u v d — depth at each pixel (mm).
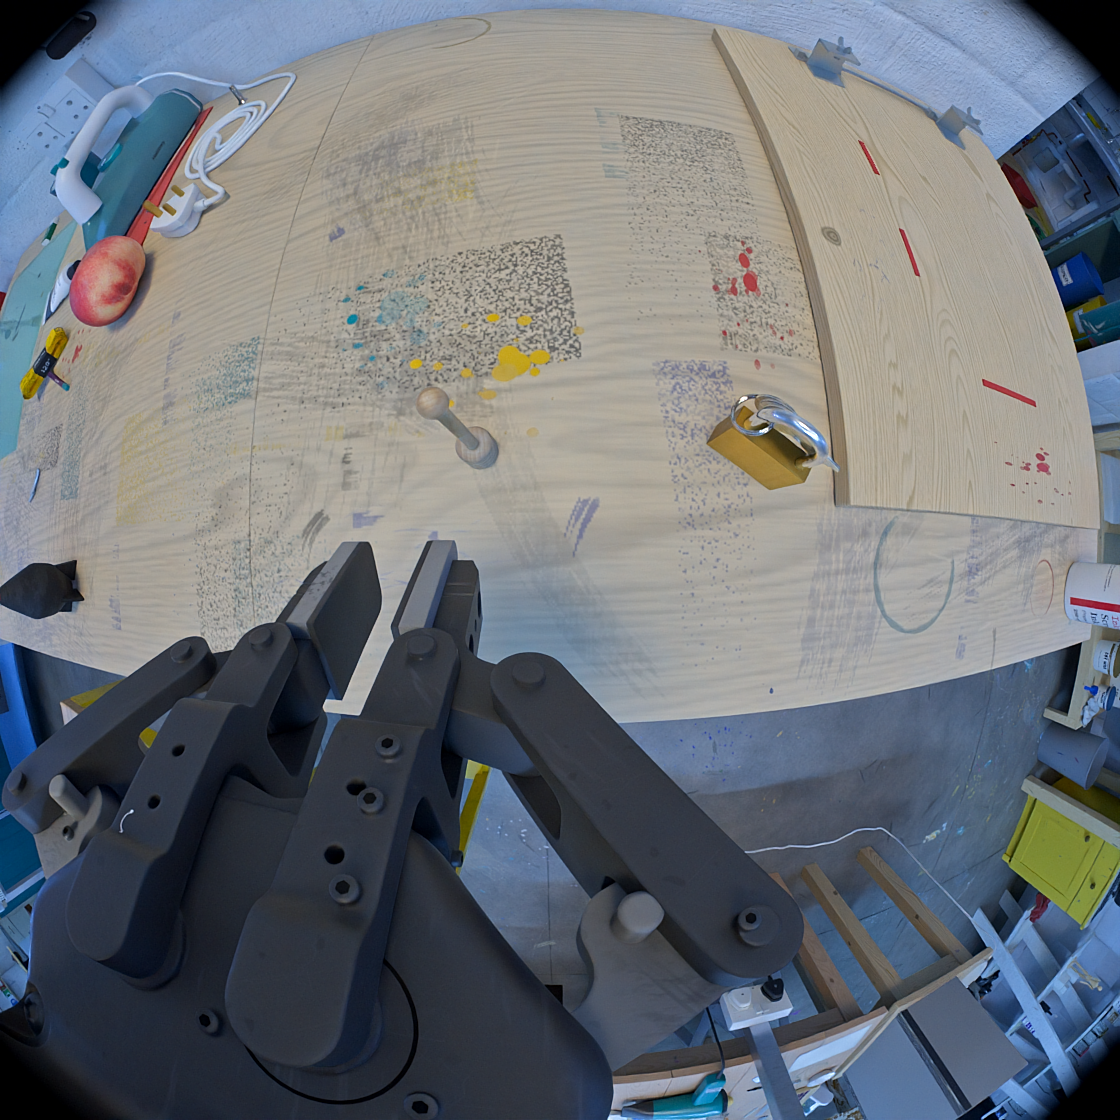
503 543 257
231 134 229
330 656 85
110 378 251
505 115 232
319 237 243
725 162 234
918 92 197
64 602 245
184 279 244
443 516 257
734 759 1172
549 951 1239
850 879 1211
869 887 1216
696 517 255
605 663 261
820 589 257
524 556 258
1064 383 218
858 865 1205
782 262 241
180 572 262
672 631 260
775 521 254
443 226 242
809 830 1191
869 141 207
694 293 244
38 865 1030
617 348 248
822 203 217
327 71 222
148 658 268
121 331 247
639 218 240
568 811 52
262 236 242
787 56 198
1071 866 708
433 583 91
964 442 228
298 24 162
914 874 1214
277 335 249
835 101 203
